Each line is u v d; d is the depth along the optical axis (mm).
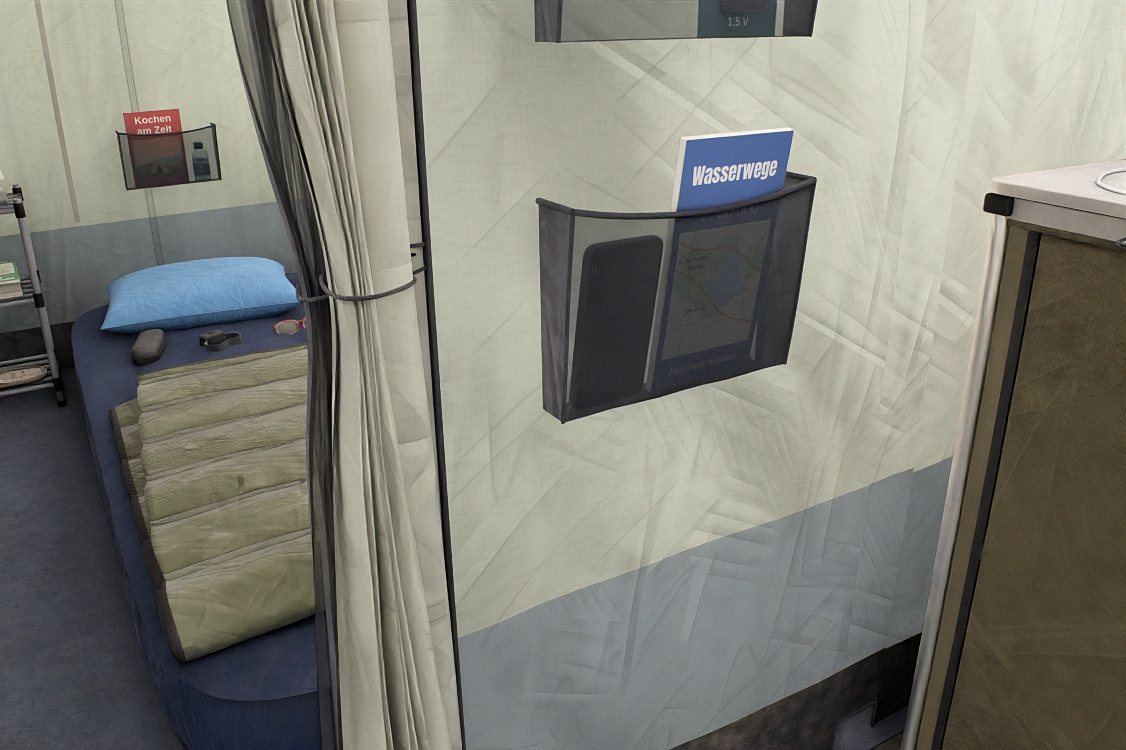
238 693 1075
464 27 644
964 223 1012
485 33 654
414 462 694
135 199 2563
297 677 1097
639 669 973
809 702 1156
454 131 665
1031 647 885
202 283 2324
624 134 742
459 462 760
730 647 1042
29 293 2315
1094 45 1054
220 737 1091
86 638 1458
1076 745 860
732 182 743
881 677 1231
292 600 1163
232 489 1411
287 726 1091
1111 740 826
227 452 1534
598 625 917
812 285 913
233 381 1834
